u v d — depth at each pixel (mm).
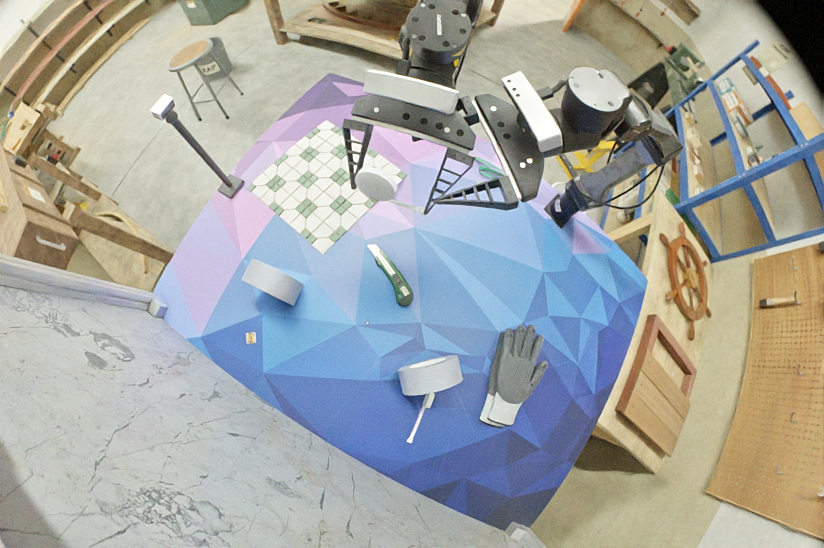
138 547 140
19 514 66
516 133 237
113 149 1602
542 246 659
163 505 202
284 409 641
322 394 643
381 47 1429
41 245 451
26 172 528
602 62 1692
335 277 653
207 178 1585
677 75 713
